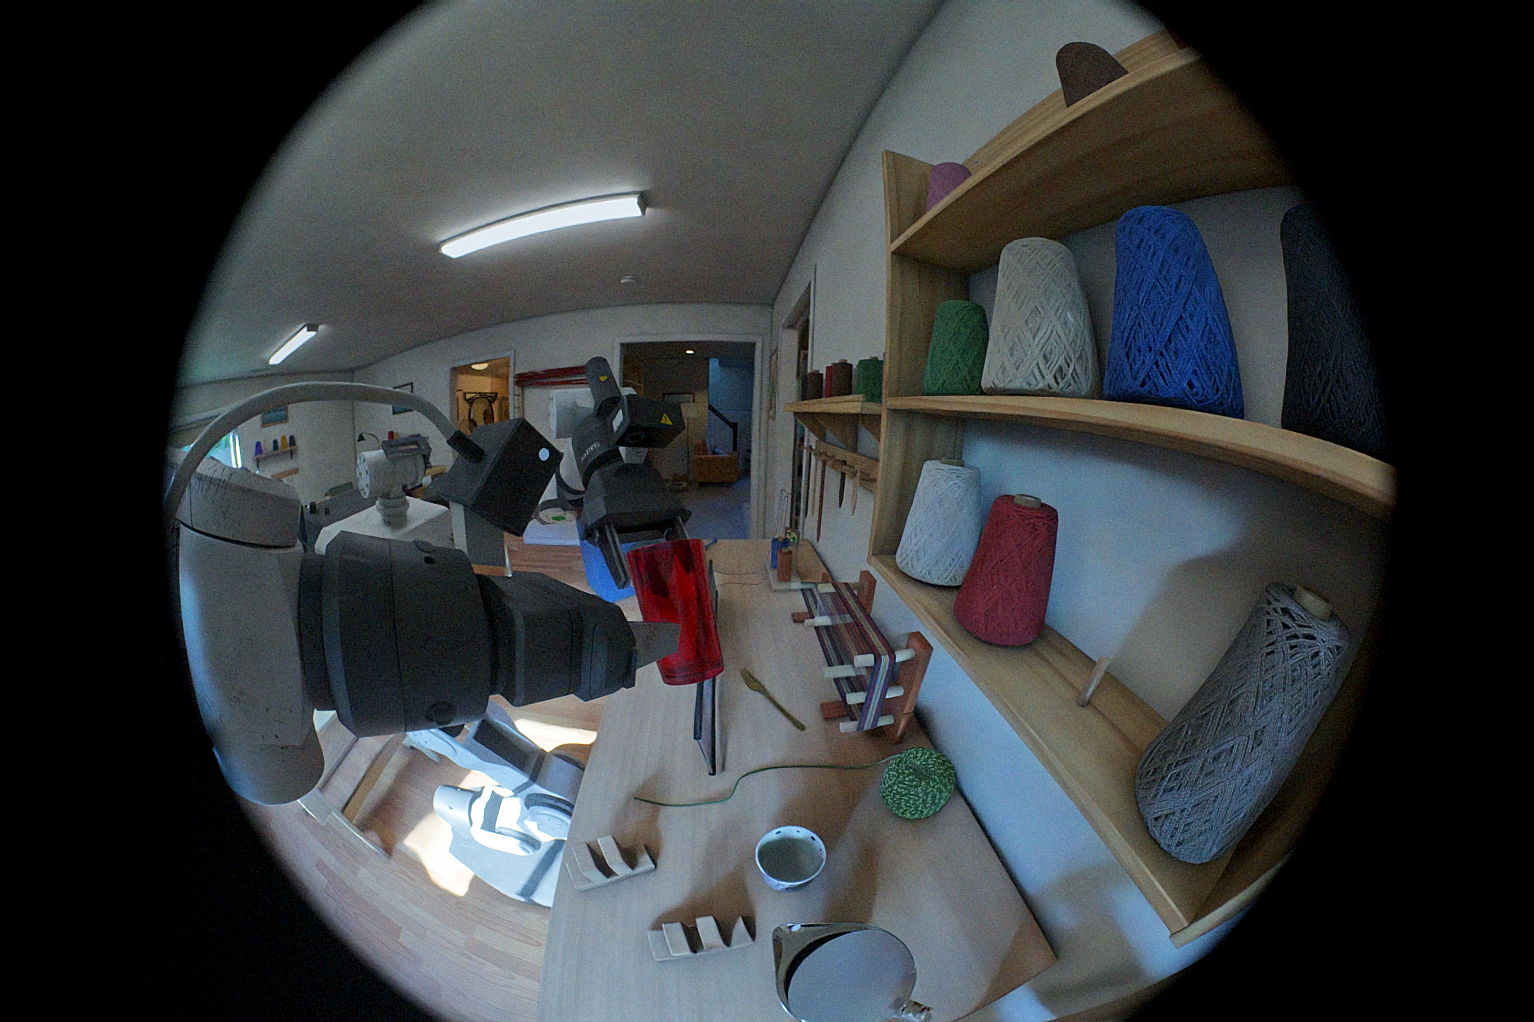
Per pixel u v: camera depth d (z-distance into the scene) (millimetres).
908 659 475
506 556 1858
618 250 1625
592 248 1530
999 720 379
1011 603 284
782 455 2692
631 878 254
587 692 147
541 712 1250
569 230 1259
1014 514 284
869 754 505
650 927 188
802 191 1135
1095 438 266
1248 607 86
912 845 321
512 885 373
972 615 315
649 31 238
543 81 293
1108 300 212
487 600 124
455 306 1750
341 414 1986
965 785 411
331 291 572
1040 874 191
